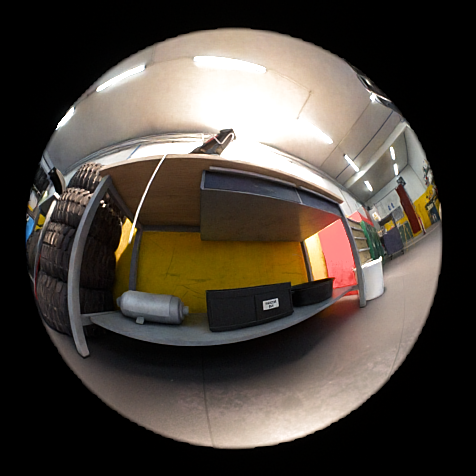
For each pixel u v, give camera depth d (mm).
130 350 249
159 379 150
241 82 842
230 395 136
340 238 983
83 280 232
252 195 476
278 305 465
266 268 1016
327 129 1472
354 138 1324
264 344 472
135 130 1260
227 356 386
